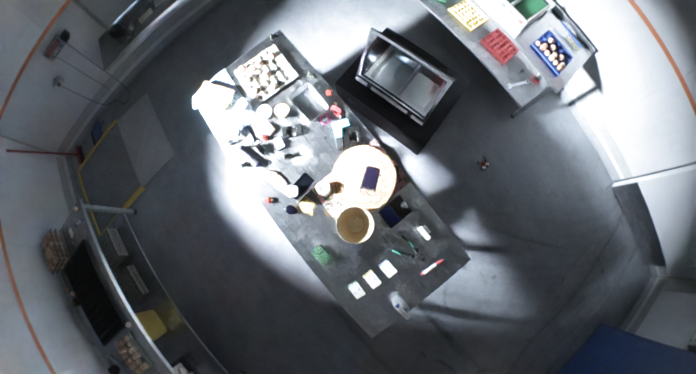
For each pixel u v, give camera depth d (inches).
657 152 65.92
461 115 100.65
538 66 70.37
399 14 107.01
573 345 86.40
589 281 90.80
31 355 24.32
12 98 44.86
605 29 62.10
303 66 67.56
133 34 70.76
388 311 59.35
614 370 58.00
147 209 95.35
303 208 62.65
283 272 92.70
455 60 103.96
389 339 89.22
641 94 62.38
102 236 78.89
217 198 96.23
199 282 91.60
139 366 53.59
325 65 103.37
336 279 60.44
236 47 105.03
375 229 62.05
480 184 97.05
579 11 67.21
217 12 108.21
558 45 70.85
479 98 101.70
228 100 64.52
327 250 61.37
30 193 59.41
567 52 70.31
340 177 61.91
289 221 62.25
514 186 96.92
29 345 26.01
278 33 69.11
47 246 53.06
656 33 43.48
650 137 66.75
